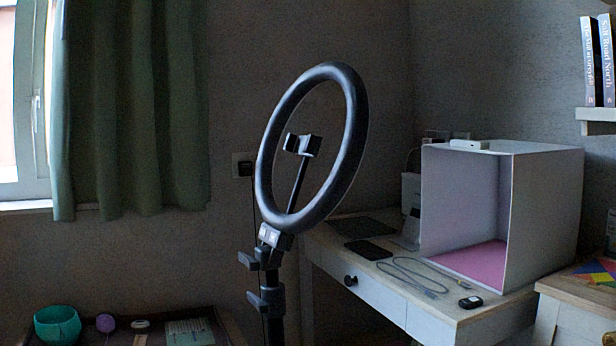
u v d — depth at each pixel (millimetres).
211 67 1350
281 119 724
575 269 747
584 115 729
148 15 1132
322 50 1501
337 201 535
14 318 1128
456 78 1426
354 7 1535
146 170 1152
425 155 1026
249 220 1458
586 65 738
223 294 1445
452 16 1402
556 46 1006
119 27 1179
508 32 1171
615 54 673
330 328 1639
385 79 1619
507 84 1206
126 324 1236
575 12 920
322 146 1541
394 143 1665
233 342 1179
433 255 1059
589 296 631
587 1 874
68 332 1009
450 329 743
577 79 955
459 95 1421
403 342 1529
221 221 1418
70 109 1088
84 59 1151
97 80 1045
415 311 865
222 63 1364
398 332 1634
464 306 748
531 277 820
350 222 1416
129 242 1296
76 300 1229
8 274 1116
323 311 1616
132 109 1195
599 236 915
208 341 1167
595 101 730
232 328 1268
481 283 856
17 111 1198
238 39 1376
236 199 1432
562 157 822
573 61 959
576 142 982
